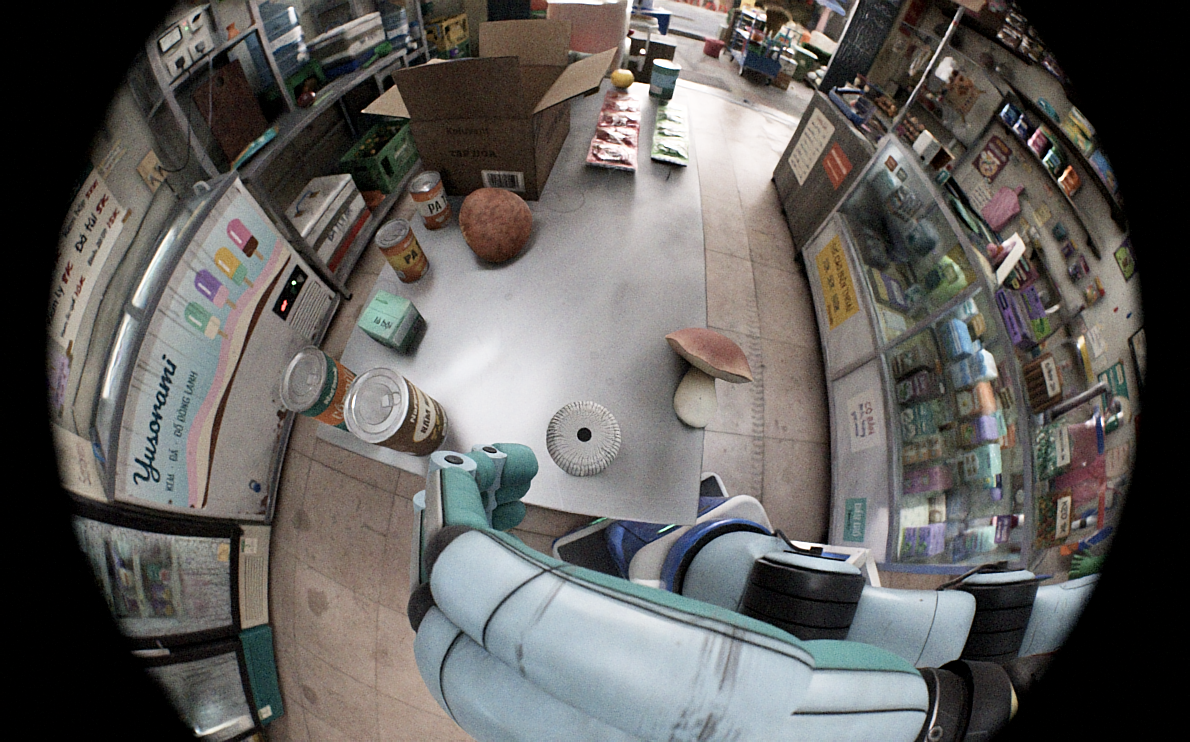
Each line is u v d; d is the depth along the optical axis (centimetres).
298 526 84.6
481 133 39.3
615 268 47.0
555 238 48.6
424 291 43.3
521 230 43.9
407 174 146.4
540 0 255.0
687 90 241.3
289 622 64.8
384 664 68.3
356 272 132.0
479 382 38.7
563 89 37.4
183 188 43.4
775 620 20.1
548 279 45.4
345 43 67.3
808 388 125.9
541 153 45.6
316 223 96.1
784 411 120.9
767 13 201.8
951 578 83.0
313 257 95.7
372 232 130.3
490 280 44.7
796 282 149.5
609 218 51.2
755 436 116.0
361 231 126.2
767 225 165.0
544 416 37.8
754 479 109.3
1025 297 32.0
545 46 44.0
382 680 64.6
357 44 72.8
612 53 40.4
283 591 70.5
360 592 79.6
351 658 65.9
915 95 52.7
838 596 18.3
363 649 69.2
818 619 17.9
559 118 50.3
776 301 142.8
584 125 63.9
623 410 38.8
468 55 188.9
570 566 5.5
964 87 58.4
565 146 59.5
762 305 140.9
